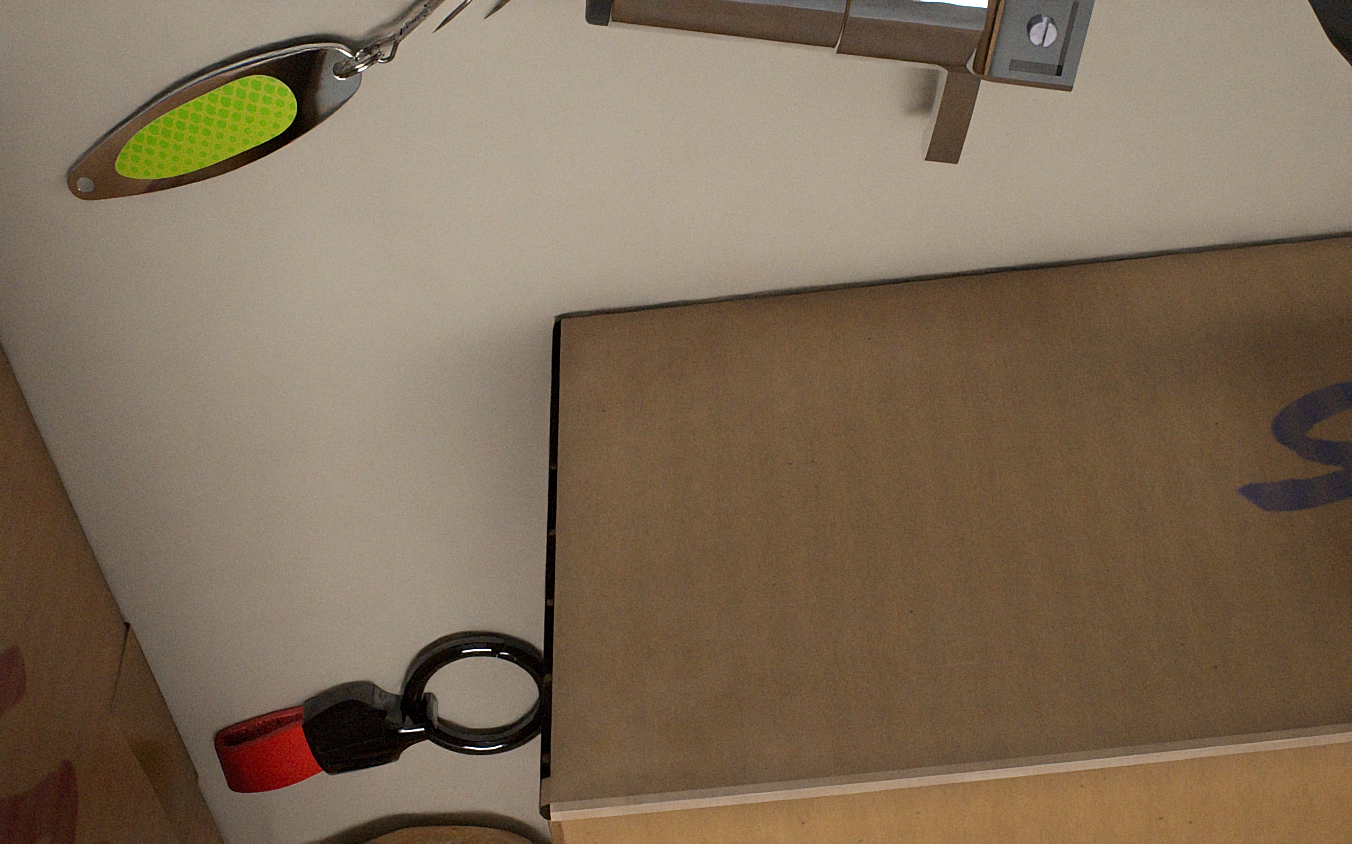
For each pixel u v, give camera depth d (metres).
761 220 0.452
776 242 0.455
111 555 0.500
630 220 0.451
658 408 0.435
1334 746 0.354
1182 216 0.453
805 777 0.359
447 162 0.443
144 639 0.515
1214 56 0.432
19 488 0.459
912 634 0.380
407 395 0.476
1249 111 0.439
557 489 0.421
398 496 0.491
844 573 0.393
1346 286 0.440
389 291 0.460
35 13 0.422
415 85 0.433
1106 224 0.454
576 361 0.450
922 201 0.450
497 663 0.521
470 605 0.510
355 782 0.543
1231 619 0.374
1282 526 0.389
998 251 0.457
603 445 0.428
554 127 0.439
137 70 0.430
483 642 0.511
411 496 0.491
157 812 0.506
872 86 0.435
